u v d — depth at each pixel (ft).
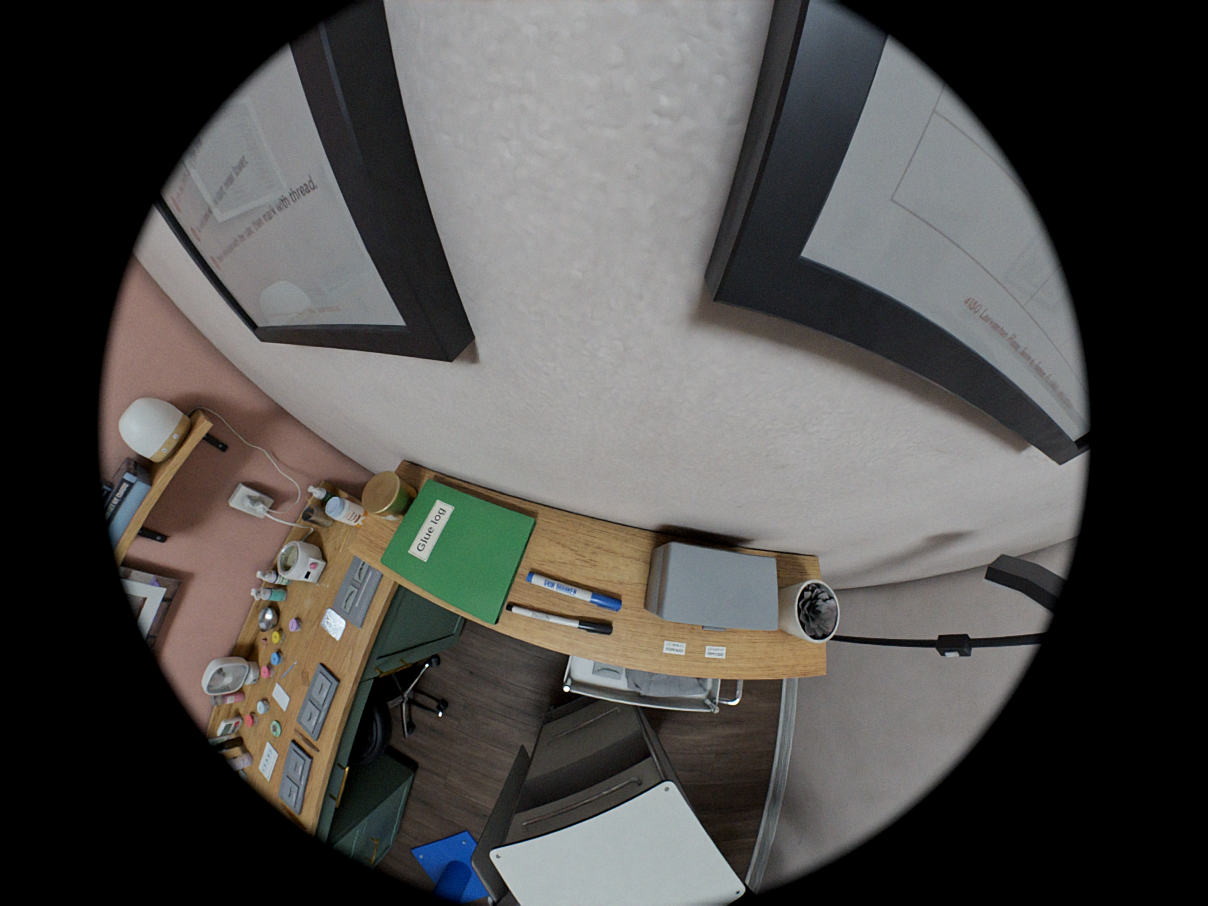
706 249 0.190
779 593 0.856
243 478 1.191
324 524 1.875
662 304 0.249
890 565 1.033
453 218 0.206
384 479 1.007
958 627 0.857
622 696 1.439
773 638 0.777
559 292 0.266
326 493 1.968
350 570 1.694
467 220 0.207
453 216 0.204
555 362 0.363
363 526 1.005
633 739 1.452
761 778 1.723
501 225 0.209
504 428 0.589
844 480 0.419
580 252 0.222
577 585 0.944
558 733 1.887
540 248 0.225
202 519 0.796
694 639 0.807
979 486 0.272
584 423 0.484
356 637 1.371
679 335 0.276
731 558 0.764
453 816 1.309
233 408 1.069
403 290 0.220
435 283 0.246
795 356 0.249
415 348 0.302
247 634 0.949
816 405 0.295
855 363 0.223
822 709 1.850
